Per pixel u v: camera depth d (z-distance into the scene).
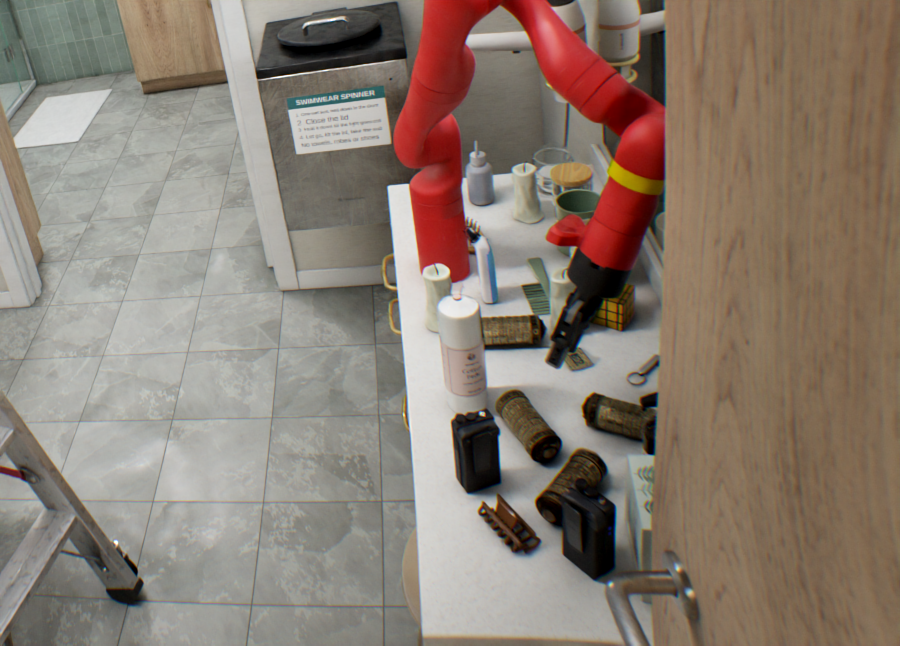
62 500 1.939
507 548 1.084
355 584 1.913
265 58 2.325
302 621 1.862
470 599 1.033
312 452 2.308
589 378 1.308
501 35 1.692
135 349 2.897
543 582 1.025
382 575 1.915
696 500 0.673
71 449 2.544
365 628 1.806
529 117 2.542
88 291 3.286
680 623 0.773
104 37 5.412
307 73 2.242
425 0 1.220
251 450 2.369
